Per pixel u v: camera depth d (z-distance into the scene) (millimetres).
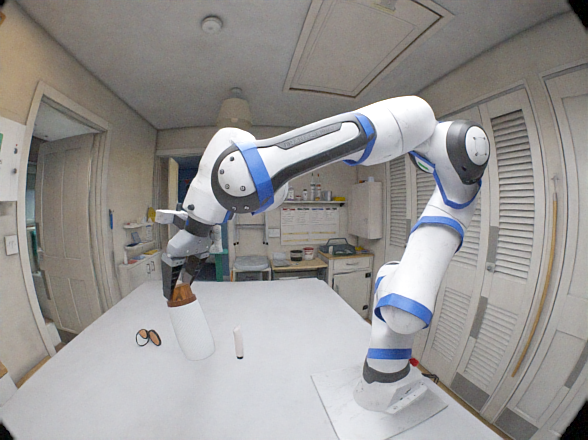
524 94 528
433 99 1293
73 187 1192
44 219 1097
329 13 773
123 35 696
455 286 1169
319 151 284
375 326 449
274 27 901
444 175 362
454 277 1190
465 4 424
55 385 232
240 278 2408
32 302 495
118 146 1496
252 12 771
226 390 492
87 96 935
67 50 557
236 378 553
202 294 1240
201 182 372
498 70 647
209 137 2422
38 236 1065
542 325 430
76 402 231
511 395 421
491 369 675
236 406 431
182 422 335
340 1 679
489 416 485
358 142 287
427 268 347
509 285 731
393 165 1967
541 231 551
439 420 281
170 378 498
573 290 286
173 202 2686
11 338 258
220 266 3001
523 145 636
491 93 761
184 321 384
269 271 2149
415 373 412
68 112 801
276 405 446
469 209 335
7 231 394
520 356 501
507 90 639
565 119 304
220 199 292
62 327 1121
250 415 402
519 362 474
